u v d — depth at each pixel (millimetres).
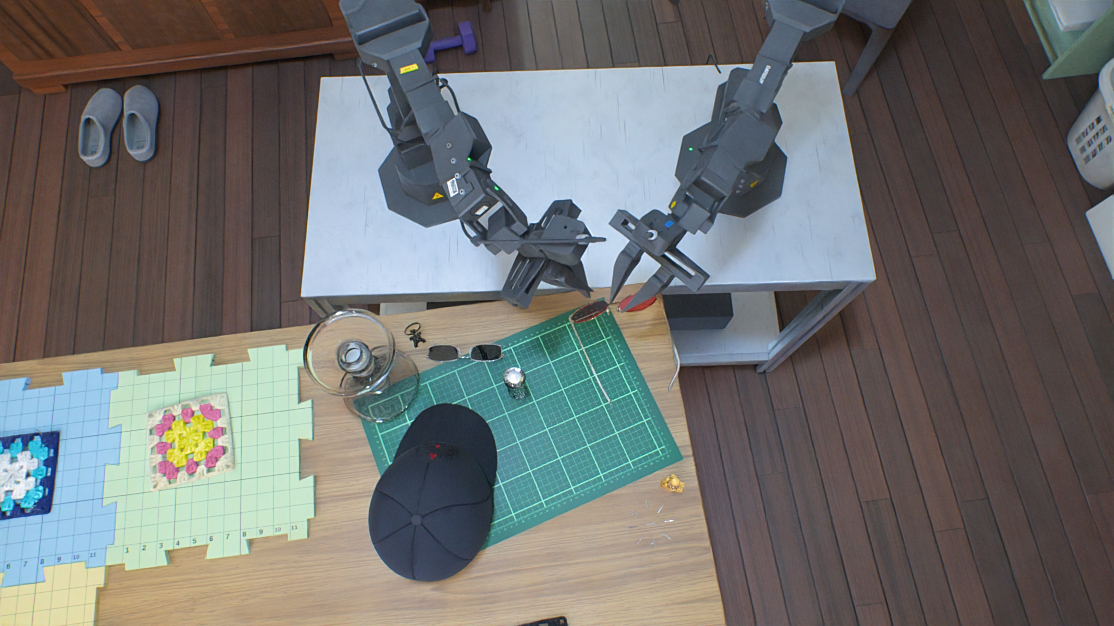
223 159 2177
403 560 966
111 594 1059
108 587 1062
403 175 1267
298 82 2266
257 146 2190
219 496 1094
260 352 1169
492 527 1082
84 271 2060
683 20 2329
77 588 1053
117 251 2080
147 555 1067
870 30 2307
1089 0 2192
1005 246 2054
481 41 2315
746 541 1797
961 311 1991
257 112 2231
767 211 1327
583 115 1400
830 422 1893
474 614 1045
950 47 2282
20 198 2140
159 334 1994
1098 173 2058
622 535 1079
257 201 2128
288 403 1141
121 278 2051
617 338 1178
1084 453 1859
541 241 797
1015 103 2211
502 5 2357
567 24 2329
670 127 1389
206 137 2203
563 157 1369
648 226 844
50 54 2103
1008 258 2041
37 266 2067
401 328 1191
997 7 2332
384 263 1301
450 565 980
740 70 1366
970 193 2111
